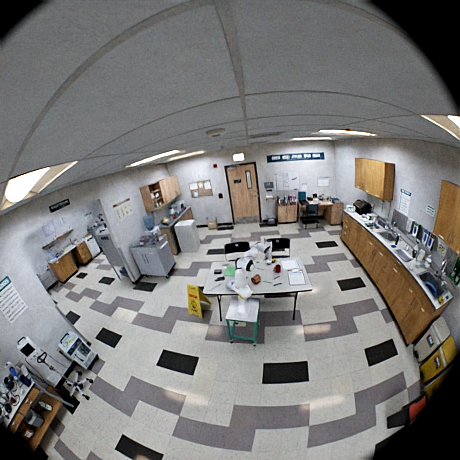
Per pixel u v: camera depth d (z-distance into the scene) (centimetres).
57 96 21.4
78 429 63.0
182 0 8.4
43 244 386.5
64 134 45.5
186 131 125.7
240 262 167.5
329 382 109.1
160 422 106.1
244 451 63.7
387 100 32.0
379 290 185.3
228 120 111.0
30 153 40.8
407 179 133.4
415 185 115.8
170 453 65.4
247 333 217.6
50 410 60.9
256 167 495.6
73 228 529.8
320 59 24.0
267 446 63.4
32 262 346.8
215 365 179.6
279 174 485.2
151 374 173.1
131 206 386.3
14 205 109.6
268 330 212.8
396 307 124.6
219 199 576.1
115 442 65.6
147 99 47.7
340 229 407.5
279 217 515.0
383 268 176.0
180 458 59.6
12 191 82.1
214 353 197.5
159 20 12.4
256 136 263.8
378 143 189.9
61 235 463.6
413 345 65.7
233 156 495.7
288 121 128.4
